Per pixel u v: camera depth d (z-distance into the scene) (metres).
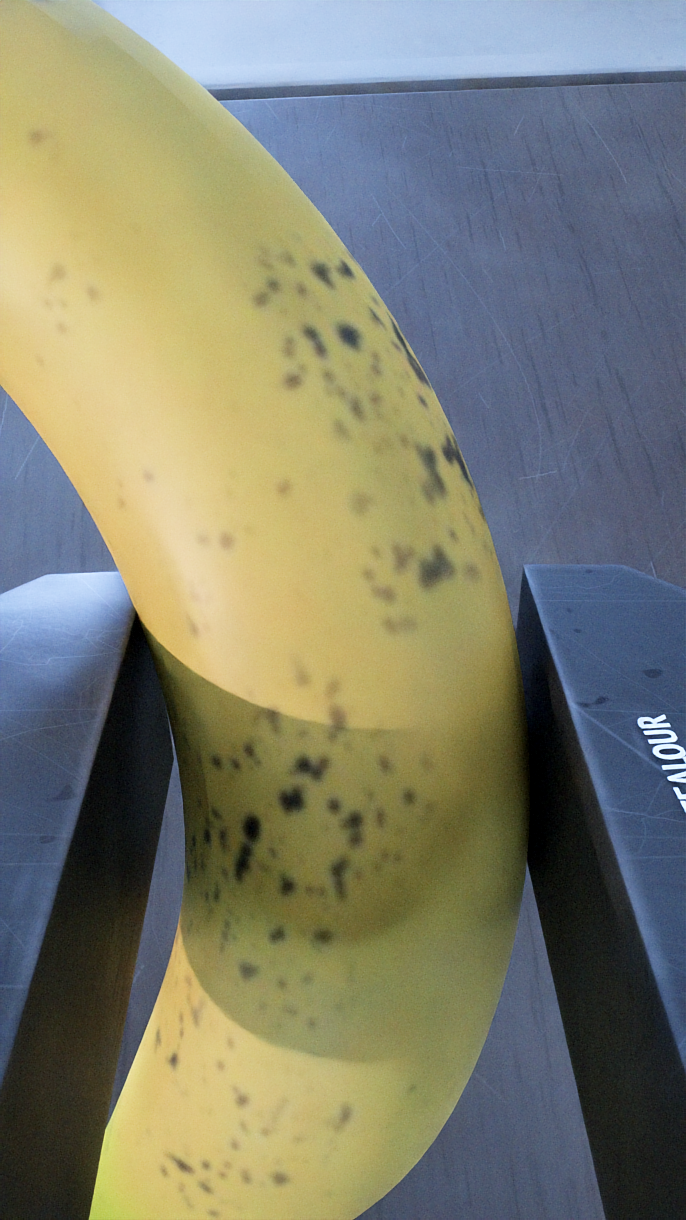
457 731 0.084
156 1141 0.097
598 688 0.082
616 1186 0.068
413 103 0.304
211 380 0.081
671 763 0.075
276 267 0.083
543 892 0.092
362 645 0.081
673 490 0.227
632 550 0.218
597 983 0.073
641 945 0.062
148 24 0.357
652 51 0.324
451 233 0.273
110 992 0.080
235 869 0.087
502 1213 0.153
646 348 0.250
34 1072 0.060
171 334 0.081
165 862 0.182
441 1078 0.092
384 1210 0.153
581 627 0.090
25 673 0.085
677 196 0.281
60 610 0.093
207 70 0.317
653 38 0.353
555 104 0.304
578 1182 0.156
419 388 0.087
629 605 0.093
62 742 0.077
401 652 0.082
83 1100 0.071
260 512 0.081
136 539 0.086
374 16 0.360
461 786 0.085
